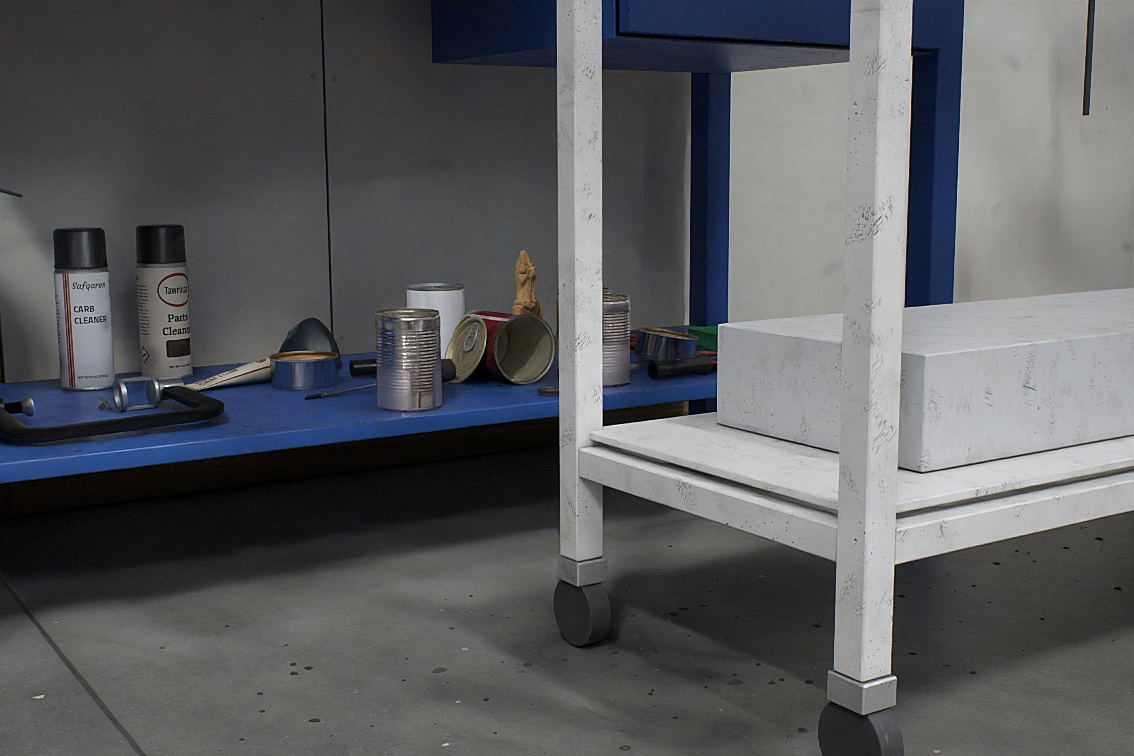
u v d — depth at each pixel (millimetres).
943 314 1435
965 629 1431
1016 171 2902
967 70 2786
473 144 2210
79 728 1194
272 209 2046
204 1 1953
